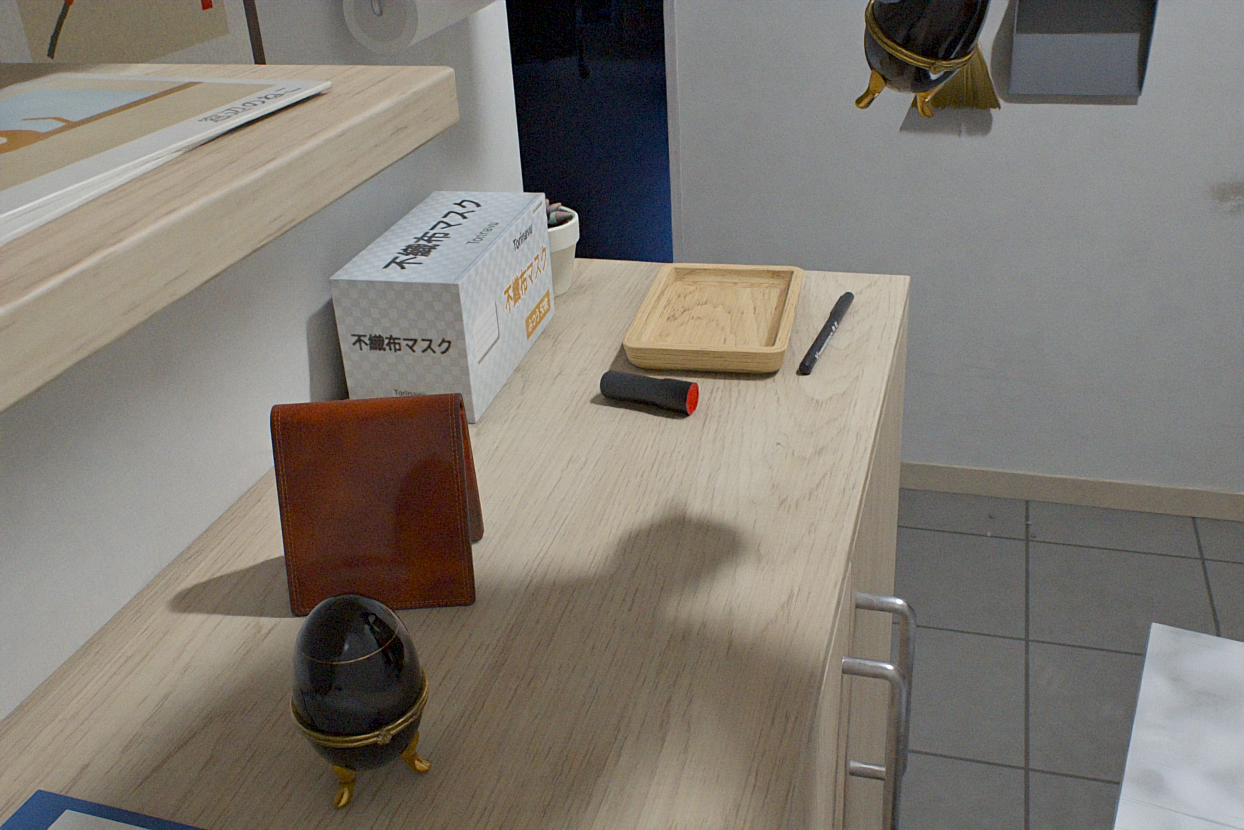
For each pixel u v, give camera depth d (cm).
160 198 26.3
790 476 74.9
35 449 59.3
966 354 229.3
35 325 21.7
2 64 41.7
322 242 83.3
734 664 59.3
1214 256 209.0
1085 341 221.8
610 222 402.3
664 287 99.0
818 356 88.8
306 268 81.6
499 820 51.1
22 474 58.6
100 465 63.8
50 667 61.5
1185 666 85.8
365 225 88.8
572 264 103.5
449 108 37.4
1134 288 215.2
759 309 96.2
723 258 234.5
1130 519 230.4
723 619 62.5
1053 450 232.9
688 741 54.7
